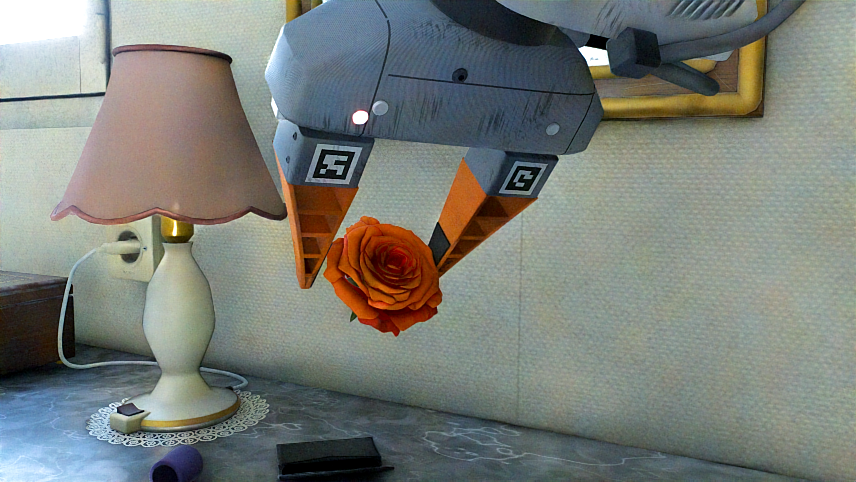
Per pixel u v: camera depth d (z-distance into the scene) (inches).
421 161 27.39
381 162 28.24
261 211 23.67
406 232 13.03
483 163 12.21
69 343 32.92
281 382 30.37
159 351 25.05
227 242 32.47
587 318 24.77
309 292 30.46
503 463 22.10
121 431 23.98
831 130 20.85
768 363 22.14
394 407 27.29
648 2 7.20
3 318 29.92
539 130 11.05
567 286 25.02
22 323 30.72
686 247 23.02
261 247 31.54
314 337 30.52
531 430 25.00
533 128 10.96
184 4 32.58
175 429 24.18
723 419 22.90
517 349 26.10
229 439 23.81
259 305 31.86
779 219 21.68
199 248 33.34
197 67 23.56
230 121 24.09
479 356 26.86
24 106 40.63
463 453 22.86
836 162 20.85
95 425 24.87
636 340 24.02
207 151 23.00
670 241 23.25
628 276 23.98
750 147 21.90
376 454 22.12
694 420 23.33
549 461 22.30
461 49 9.38
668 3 7.32
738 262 22.32
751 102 20.79
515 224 25.76
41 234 38.91
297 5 28.39
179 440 23.67
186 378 25.57
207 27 32.03
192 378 25.72
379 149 28.24
